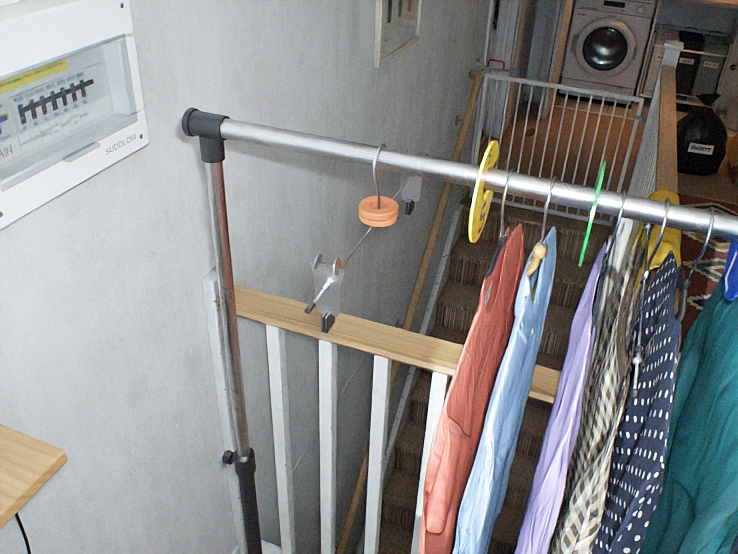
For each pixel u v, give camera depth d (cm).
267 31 141.7
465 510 74.9
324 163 188.2
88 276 106.9
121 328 118.3
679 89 543.6
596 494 66.2
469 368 72.5
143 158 113.1
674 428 96.0
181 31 114.4
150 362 129.4
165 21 109.8
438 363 128.4
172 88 116.0
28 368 98.8
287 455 165.3
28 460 78.2
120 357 119.9
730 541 62.4
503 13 436.1
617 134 497.1
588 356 67.1
